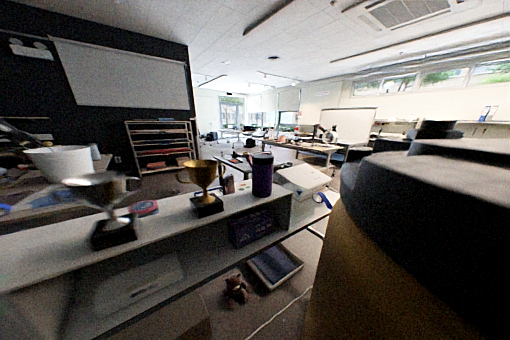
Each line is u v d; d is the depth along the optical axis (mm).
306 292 980
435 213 189
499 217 145
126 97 2564
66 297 381
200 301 762
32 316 282
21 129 2103
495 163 286
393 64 3335
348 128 3898
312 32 2319
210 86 6380
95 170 1351
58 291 360
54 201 847
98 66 2294
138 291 391
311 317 592
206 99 7075
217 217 437
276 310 885
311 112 5438
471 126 2942
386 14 1873
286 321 837
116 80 2440
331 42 2607
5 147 2071
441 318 207
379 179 266
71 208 799
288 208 626
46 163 1003
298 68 3954
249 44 2727
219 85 6156
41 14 1918
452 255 177
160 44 2603
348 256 363
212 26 2213
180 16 2007
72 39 2102
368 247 319
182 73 2884
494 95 2693
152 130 2674
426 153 388
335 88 4663
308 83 5246
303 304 916
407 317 240
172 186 2455
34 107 2105
